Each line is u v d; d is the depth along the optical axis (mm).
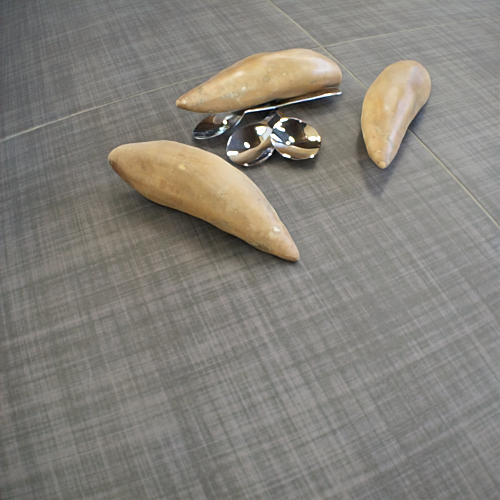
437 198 497
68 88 652
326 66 574
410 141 553
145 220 493
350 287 436
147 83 644
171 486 333
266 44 694
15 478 333
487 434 343
